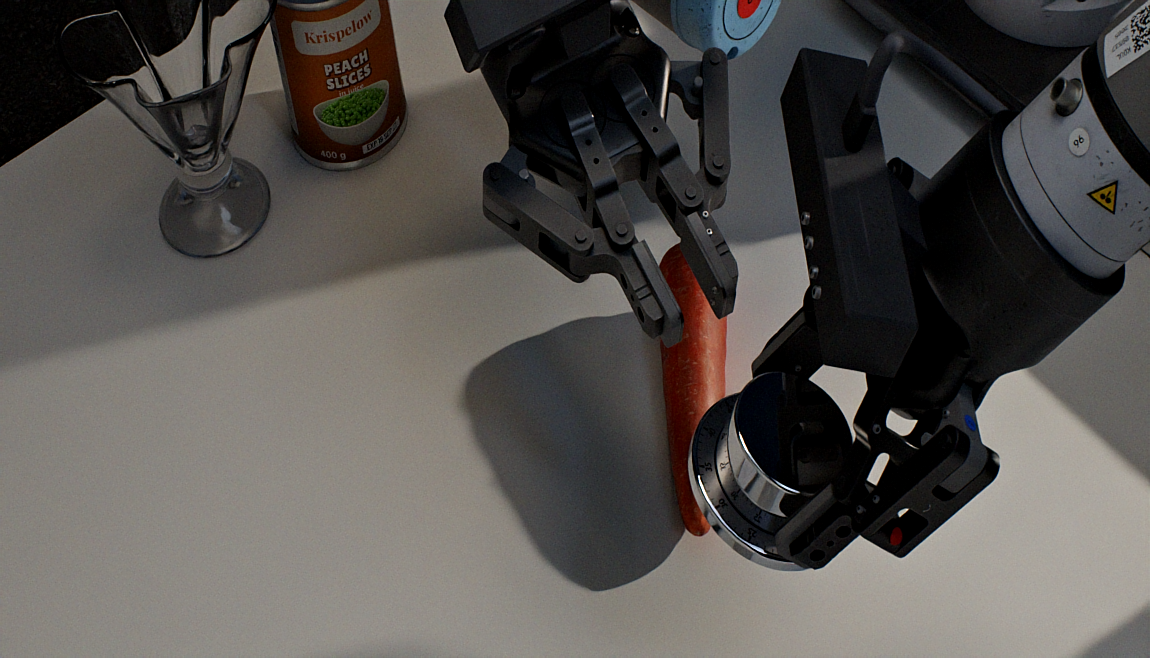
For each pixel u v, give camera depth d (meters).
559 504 1.179
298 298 1.299
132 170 1.386
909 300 0.830
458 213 1.321
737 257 1.267
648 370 1.226
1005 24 1.271
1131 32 0.822
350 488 1.207
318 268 1.311
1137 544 1.112
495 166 1.013
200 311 1.304
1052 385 1.179
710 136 1.019
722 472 0.956
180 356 1.285
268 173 1.367
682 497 1.144
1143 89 0.815
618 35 1.042
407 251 1.309
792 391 0.960
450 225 1.316
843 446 0.951
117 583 1.192
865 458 0.901
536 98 1.030
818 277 0.851
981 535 1.128
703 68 1.034
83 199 1.377
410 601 1.156
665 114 1.029
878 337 0.826
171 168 1.382
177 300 1.313
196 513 1.213
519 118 1.025
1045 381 1.181
